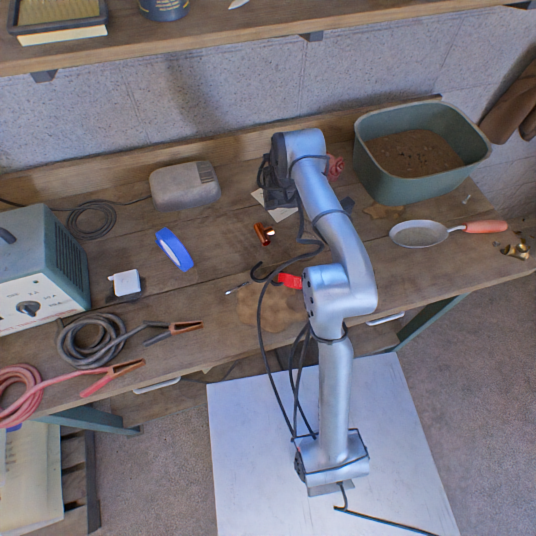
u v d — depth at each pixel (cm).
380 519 61.9
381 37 80.6
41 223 61.5
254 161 95.7
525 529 128.1
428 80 95.5
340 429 50.0
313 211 39.1
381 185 82.7
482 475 136.3
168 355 69.0
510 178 157.7
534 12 86.8
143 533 125.1
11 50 47.0
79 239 81.6
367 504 63.4
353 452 55.1
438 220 87.0
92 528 120.5
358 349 139.6
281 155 46.6
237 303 74.8
